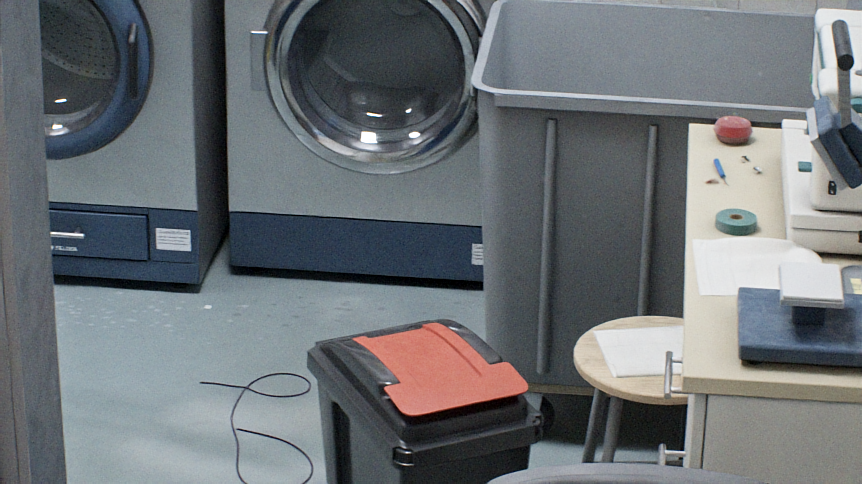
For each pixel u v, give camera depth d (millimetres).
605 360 3932
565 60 4737
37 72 1961
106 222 5110
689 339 3326
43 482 2063
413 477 3692
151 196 5074
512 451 3759
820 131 3124
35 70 1954
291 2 4910
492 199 4318
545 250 4333
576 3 4688
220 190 5336
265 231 5201
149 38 4923
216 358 4890
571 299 4387
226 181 5404
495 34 4540
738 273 3526
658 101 4165
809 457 3264
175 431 4594
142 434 4579
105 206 5100
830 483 3278
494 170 4286
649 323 4067
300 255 5216
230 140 5114
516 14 4707
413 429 3662
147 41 4901
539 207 4304
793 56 4673
